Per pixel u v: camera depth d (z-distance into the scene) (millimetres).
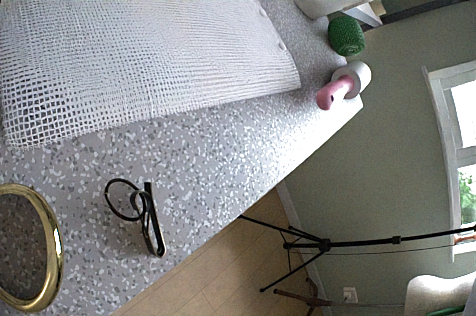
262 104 268
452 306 827
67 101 131
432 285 958
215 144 214
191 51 205
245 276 1387
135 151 163
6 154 97
